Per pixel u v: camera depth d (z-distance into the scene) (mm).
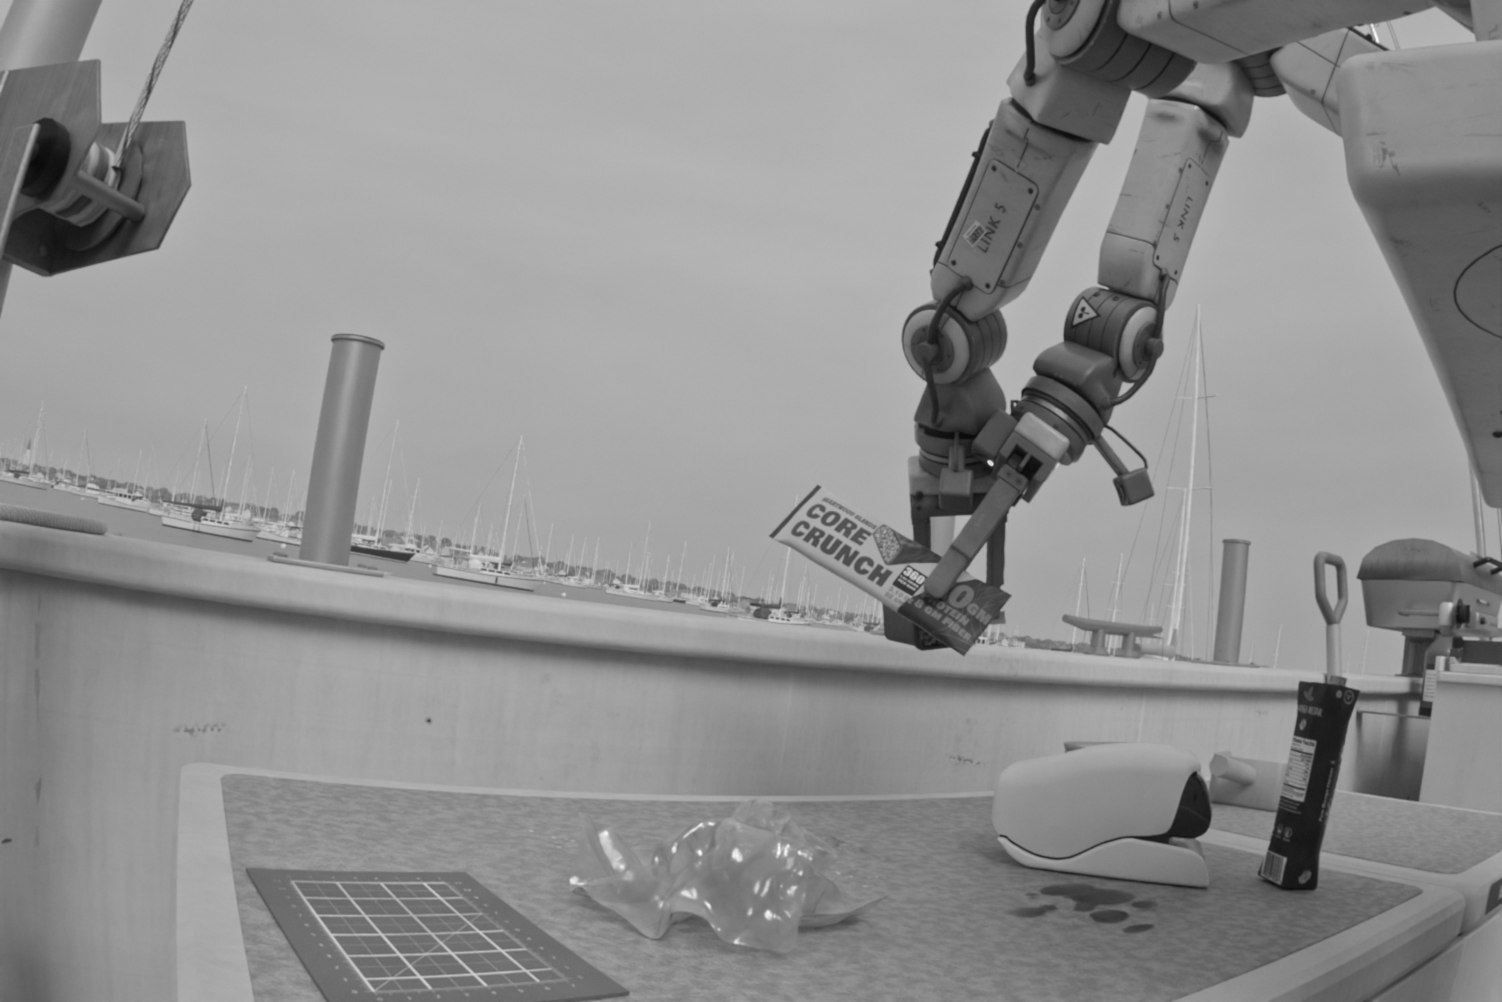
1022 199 649
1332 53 596
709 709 1052
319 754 848
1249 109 692
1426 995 585
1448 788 1576
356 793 696
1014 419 737
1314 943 515
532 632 926
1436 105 200
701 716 1047
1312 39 607
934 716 1207
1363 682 1790
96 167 537
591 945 464
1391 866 722
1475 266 234
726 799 903
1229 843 840
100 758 742
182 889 423
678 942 487
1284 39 416
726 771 1061
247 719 815
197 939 364
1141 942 531
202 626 797
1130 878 684
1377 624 2124
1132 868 684
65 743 725
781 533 799
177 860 466
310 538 907
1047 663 1268
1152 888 664
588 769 982
